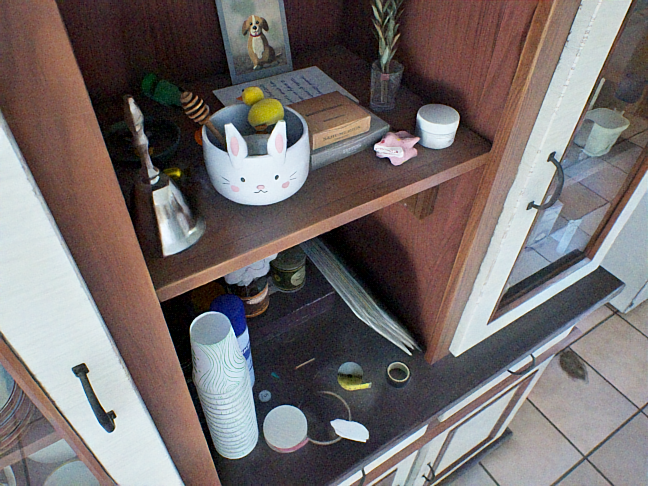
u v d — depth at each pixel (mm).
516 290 1086
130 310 432
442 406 922
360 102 724
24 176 288
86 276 383
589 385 1948
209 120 523
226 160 493
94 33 644
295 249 997
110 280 399
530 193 689
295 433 857
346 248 1155
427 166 615
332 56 832
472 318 882
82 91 297
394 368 976
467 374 970
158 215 477
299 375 960
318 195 569
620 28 549
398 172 605
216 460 841
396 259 978
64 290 354
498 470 1707
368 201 564
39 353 378
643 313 2210
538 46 525
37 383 396
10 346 360
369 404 920
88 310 378
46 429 529
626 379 1971
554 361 2023
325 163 608
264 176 500
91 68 668
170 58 719
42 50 272
